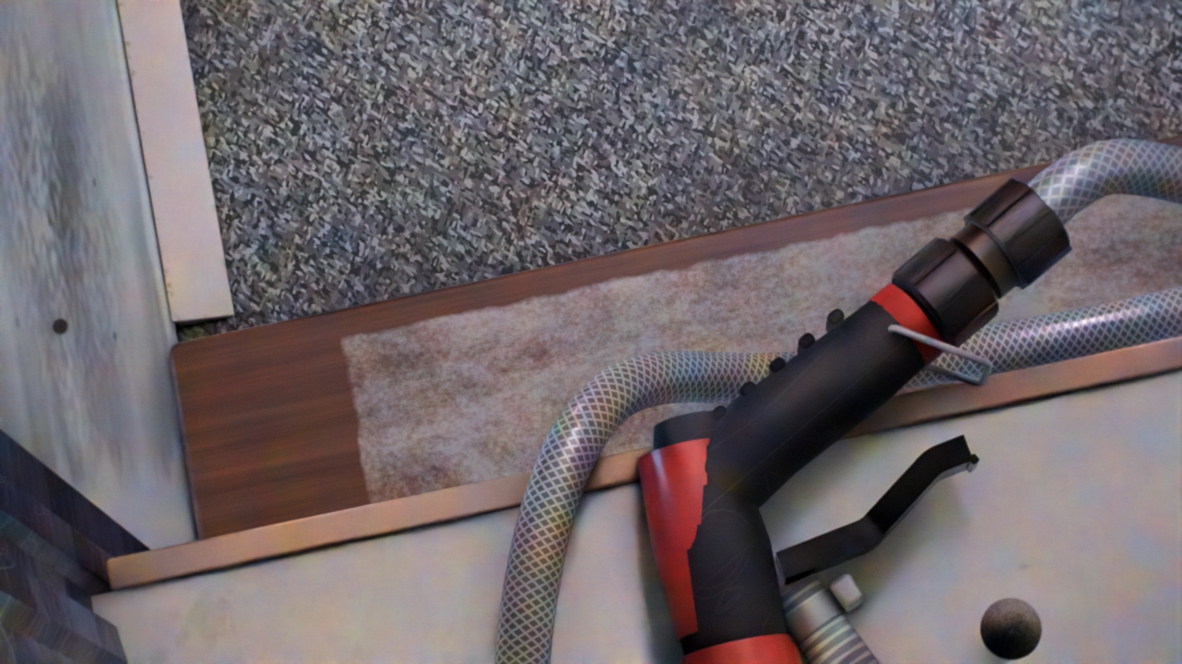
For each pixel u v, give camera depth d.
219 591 0.942
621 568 0.940
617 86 1.236
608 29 1.242
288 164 1.232
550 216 1.223
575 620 0.936
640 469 0.924
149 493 1.186
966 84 1.231
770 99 1.232
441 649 0.936
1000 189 0.936
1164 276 1.182
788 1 1.242
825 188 1.222
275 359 1.187
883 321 0.921
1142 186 0.937
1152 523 0.937
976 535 0.938
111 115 1.226
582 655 0.934
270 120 1.237
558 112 1.234
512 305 1.189
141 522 1.184
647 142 1.229
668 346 1.182
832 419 0.917
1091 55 1.232
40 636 0.822
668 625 0.935
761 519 0.917
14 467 0.864
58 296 1.208
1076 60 1.231
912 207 1.193
